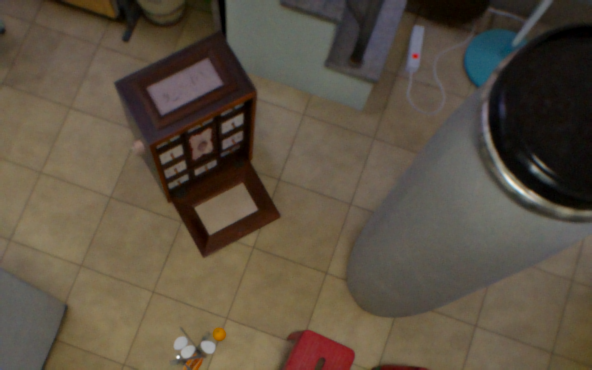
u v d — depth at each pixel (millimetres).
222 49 1322
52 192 1682
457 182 803
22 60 1754
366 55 1560
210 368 1595
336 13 1379
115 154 1703
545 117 693
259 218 1651
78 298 1628
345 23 1577
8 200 1677
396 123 1723
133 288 1633
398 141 1713
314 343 1349
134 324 1615
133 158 1701
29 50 1760
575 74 703
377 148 1709
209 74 1311
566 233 761
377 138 1714
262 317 1620
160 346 1605
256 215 1651
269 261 1648
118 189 1684
